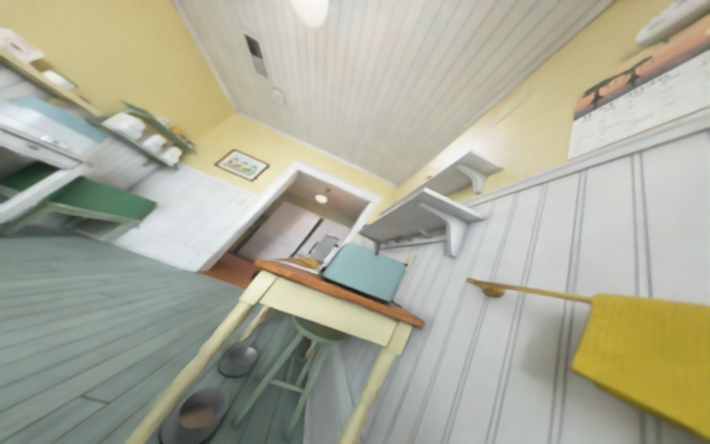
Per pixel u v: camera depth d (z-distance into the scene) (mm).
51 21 973
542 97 700
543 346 260
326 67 1351
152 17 1253
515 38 880
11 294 696
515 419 239
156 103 1559
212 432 500
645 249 235
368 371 564
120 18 1148
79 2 1005
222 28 1363
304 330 646
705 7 348
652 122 316
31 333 582
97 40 1127
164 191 1852
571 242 311
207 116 2001
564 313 263
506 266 387
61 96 1101
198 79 1712
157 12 1258
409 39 1027
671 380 134
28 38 950
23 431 379
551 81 718
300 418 652
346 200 3863
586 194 339
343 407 534
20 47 909
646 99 350
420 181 1599
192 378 350
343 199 3873
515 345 288
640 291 217
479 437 258
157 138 1595
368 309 461
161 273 1407
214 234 1852
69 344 594
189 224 1824
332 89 1504
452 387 329
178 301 1105
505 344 301
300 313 422
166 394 334
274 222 3891
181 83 1620
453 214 572
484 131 1011
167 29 1347
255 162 2155
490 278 402
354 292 488
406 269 765
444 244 644
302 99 1721
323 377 768
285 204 4049
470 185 754
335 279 474
